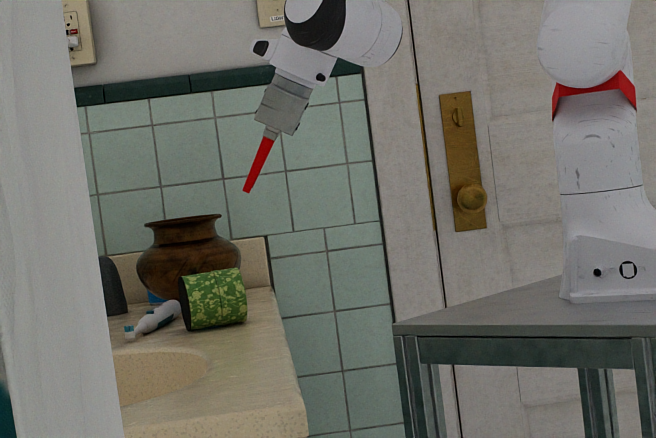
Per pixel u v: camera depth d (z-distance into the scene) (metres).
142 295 2.219
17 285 0.100
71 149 0.119
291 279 2.250
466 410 2.300
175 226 1.978
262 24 2.225
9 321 0.098
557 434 2.328
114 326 1.914
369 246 2.261
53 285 0.108
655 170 2.306
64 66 0.121
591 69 1.555
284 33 1.796
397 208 2.249
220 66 2.230
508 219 2.288
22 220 0.103
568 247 1.648
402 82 2.238
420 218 2.253
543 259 2.309
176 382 1.590
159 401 1.238
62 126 0.117
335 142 2.244
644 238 1.592
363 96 2.244
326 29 1.647
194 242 1.978
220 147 2.228
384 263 2.263
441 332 1.590
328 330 2.261
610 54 1.553
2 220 0.099
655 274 1.583
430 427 1.631
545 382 2.309
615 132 1.625
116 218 2.219
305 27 1.653
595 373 1.950
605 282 1.620
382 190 2.245
